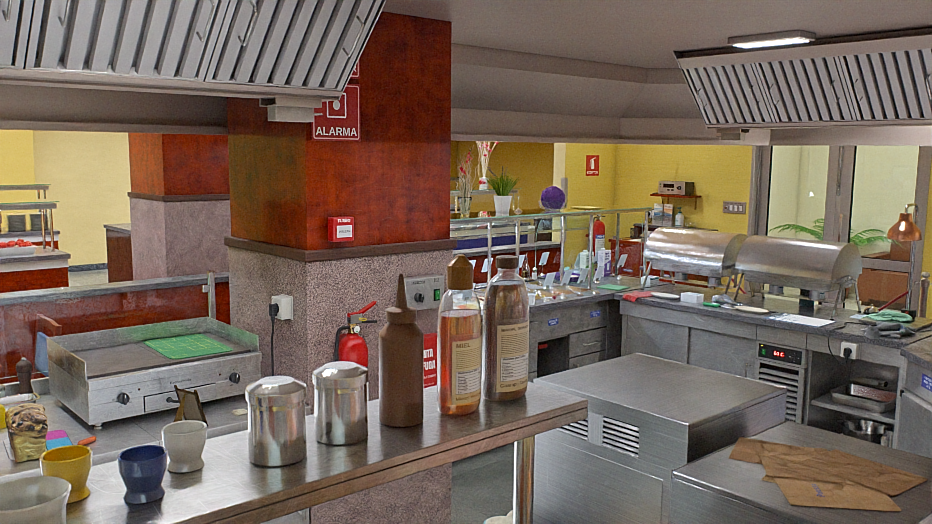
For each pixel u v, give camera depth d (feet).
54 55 5.711
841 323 14.844
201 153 19.280
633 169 27.321
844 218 22.454
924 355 12.498
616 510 5.407
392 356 3.419
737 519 4.281
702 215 25.477
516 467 4.097
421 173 10.685
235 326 11.250
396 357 3.415
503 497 14.151
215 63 6.454
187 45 6.238
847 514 4.041
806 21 10.450
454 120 14.232
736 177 24.486
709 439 5.111
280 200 10.051
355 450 3.193
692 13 9.944
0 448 8.242
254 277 10.689
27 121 9.577
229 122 10.930
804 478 4.450
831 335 14.272
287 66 6.860
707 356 16.565
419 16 10.354
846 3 9.202
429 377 10.887
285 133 9.818
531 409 3.727
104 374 8.967
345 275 10.025
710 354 16.508
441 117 10.806
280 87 6.981
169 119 10.905
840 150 22.328
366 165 10.092
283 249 9.951
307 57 6.895
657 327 17.350
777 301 17.036
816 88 12.408
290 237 9.941
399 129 10.368
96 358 9.605
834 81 12.107
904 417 12.956
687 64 13.549
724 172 24.774
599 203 27.519
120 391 8.860
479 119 14.621
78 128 9.959
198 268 19.511
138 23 5.848
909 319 14.663
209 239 19.615
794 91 12.695
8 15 5.195
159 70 6.271
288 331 10.113
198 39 6.208
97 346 10.125
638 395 5.511
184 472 2.950
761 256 16.098
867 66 11.603
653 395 5.514
